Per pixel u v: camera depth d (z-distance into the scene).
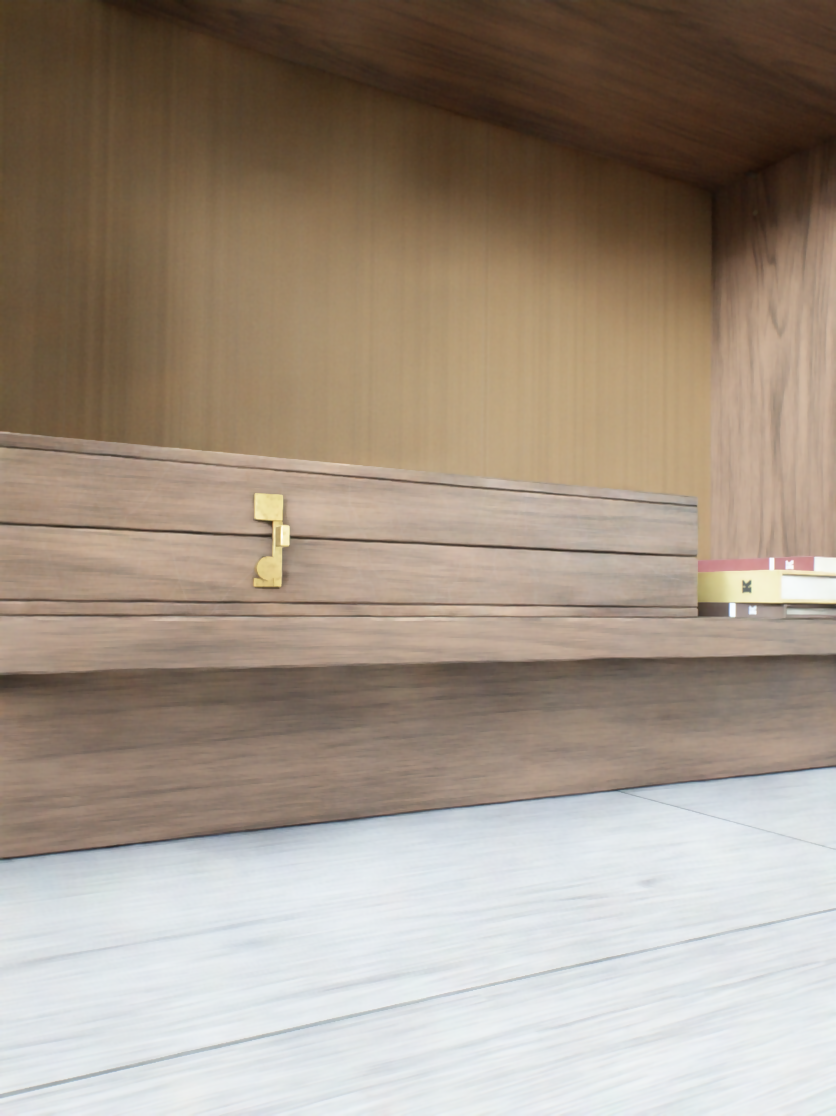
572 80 0.666
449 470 0.708
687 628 0.443
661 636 0.435
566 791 0.468
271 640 0.342
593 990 0.236
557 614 0.430
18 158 0.567
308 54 0.639
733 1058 0.202
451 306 0.713
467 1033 0.212
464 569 0.405
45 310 0.572
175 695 0.375
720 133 0.739
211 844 0.370
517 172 0.747
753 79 0.663
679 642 0.440
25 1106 0.180
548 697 0.464
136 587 0.335
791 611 0.502
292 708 0.399
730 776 0.523
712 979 0.244
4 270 0.561
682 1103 0.184
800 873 0.342
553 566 0.429
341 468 0.377
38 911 0.290
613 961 0.255
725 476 0.826
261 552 0.359
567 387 0.765
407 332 0.694
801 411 0.760
